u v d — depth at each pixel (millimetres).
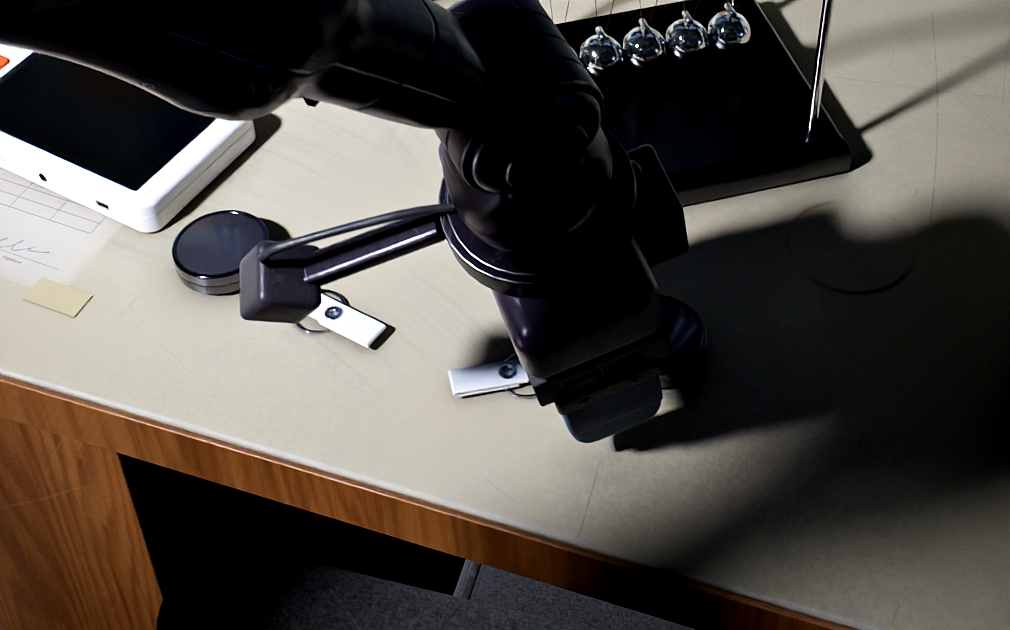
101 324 681
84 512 763
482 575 927
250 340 673
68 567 808
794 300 688
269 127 780
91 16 343
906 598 575
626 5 856
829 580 581
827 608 572
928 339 670
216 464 642
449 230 532
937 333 673
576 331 523
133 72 364
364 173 754
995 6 852
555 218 507
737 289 694
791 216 729
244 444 632
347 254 546
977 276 698
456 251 528
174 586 438
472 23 466
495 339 673
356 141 772
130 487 734
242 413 643
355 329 670
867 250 711
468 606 425
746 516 603
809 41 830
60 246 717
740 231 721
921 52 822
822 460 623
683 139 740
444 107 444
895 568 585
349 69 410
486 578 923
